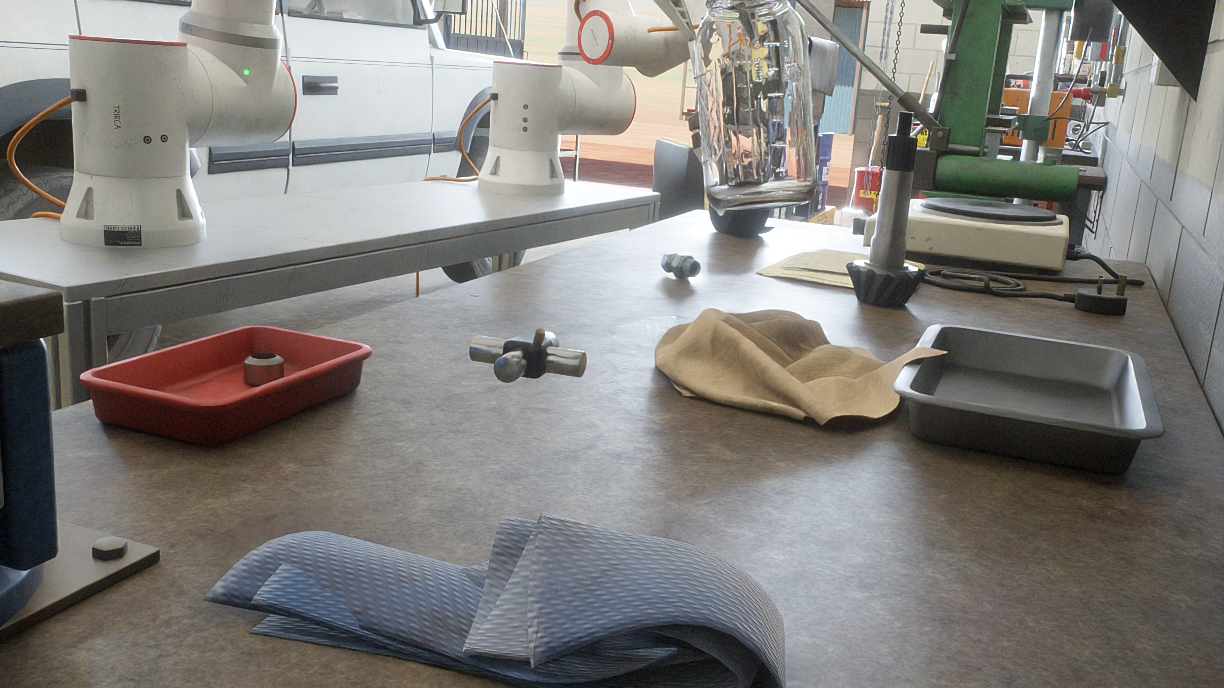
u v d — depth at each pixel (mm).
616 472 662
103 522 547
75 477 598
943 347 956
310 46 3937
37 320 412
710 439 733
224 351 789
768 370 800
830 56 7179
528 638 435
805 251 1538
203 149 3500
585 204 1781
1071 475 714
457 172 5164
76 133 1168
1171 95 1723
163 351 736
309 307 4864
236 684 419
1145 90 2324
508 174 1835
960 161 2423
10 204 2919
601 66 1898
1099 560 587
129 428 672
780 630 447
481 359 672
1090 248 3733
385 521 571
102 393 670
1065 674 469
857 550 578
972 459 731
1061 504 663
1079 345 927
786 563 556
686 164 3017
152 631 451
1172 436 813
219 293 1142
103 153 1156
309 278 1254
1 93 2795
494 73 1837
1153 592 554
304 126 3944
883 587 538
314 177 4062
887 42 5011
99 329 1021
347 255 1311
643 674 439
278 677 425
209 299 1132
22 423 423
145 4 3233
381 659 443
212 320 4527
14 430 420
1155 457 763
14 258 1078
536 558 457
